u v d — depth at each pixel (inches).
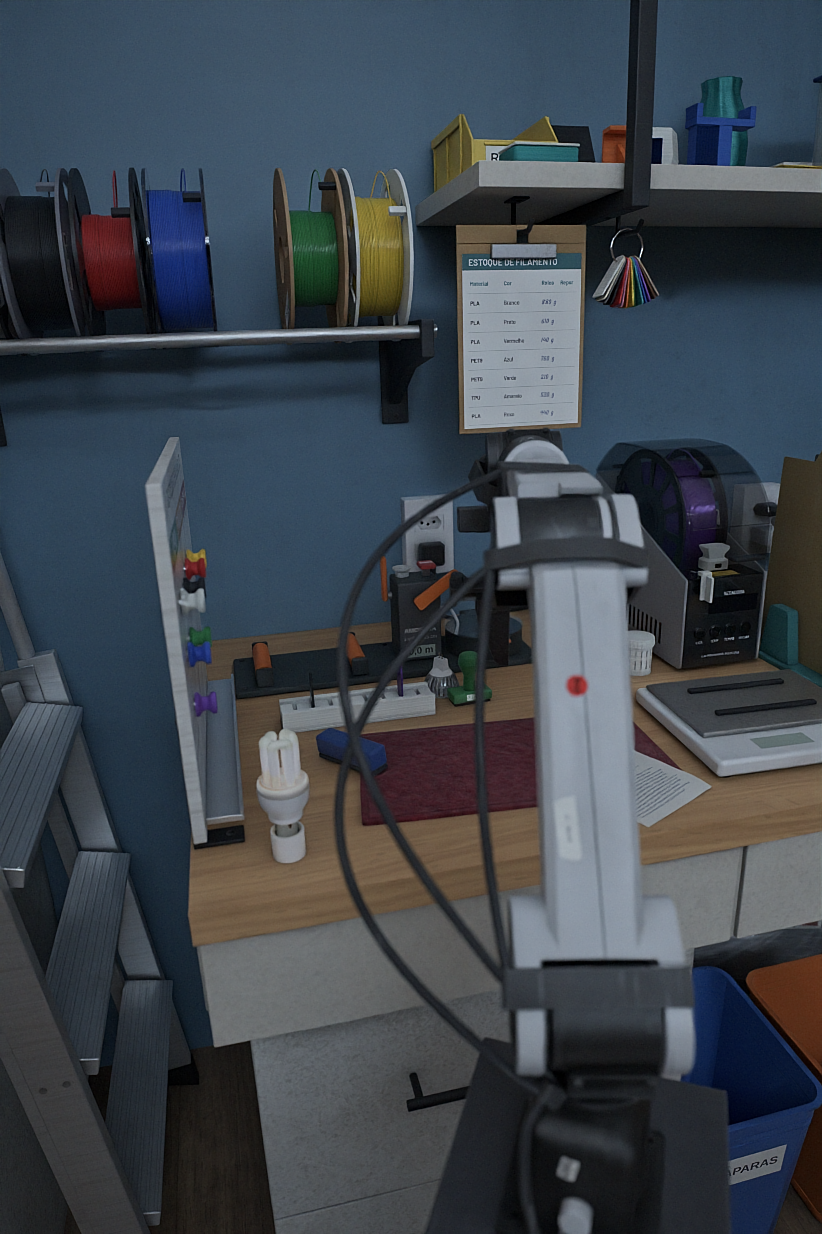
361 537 49.05
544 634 18.25
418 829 28.90
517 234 37.02
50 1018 31.58
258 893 25.75
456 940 27.88
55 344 35.09
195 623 33.63
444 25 41.87
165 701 49.28
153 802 51.05
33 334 37.26
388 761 33.40
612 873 17.25
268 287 43.73
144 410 44.15
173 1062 53.48
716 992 47.22
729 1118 46.61
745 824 28.97
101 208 40.83
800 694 35.95
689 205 40.22
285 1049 30.95
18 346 34.78
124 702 48.72
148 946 50.44
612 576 18.44
